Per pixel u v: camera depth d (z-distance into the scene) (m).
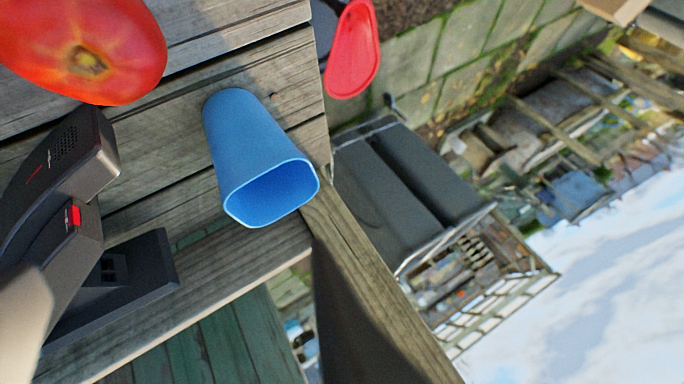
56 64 0.110
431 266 8.404
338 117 1.583
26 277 0.059
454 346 5.833
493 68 2.130
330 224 0.337
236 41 0.194
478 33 1.681
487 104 2.615
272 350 0.843
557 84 2.776
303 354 7.402
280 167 0.232
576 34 2.463
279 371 0.815
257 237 0.350
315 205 0.351
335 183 1.647
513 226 7.302
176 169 0.252
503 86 2.492
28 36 0.100
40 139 0.176
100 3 0.108
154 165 0.236
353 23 0.738
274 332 0.864
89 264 0.175
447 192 1.311
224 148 0.179
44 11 0.098
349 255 0.316
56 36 0.103
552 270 6.284
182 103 0.208
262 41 0.209
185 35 0.175
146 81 0.135
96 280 0.223
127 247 0.264
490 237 7.723
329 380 0.058
